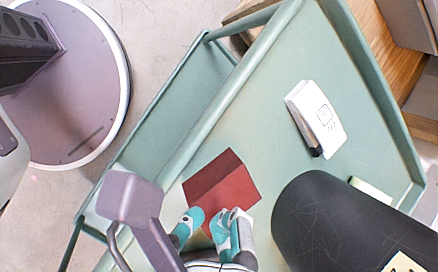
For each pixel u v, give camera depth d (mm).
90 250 1086
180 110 849
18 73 534
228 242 199
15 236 958
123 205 85
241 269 119
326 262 224
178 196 291
